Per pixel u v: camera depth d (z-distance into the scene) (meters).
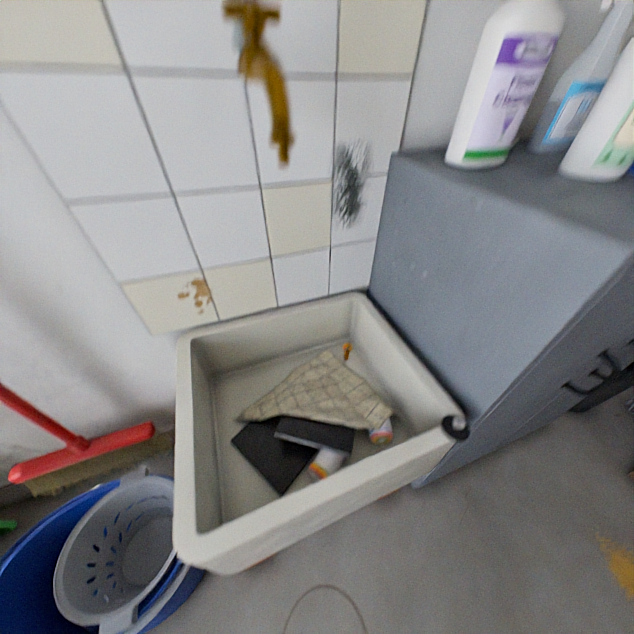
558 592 0.706
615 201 0.362
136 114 0.385
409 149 0.576
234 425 0.646
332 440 0.564
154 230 0.483
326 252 0.654
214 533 0.366
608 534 0.796
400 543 0.766
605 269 0.288
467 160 0.472
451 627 0.657
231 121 0.427
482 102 0.422
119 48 0.345
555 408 0.804
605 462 0.941
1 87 0.329
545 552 0.763
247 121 0.435
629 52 0.364
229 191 0.488
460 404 0.545
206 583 0.702
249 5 0.276
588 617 0.675
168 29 0.348
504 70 0.394
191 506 0.388
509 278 0.385
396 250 0.618
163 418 0.835
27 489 0.804
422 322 0.592
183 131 0.414
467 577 0.721
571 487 0.882
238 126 0.434
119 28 0.334
